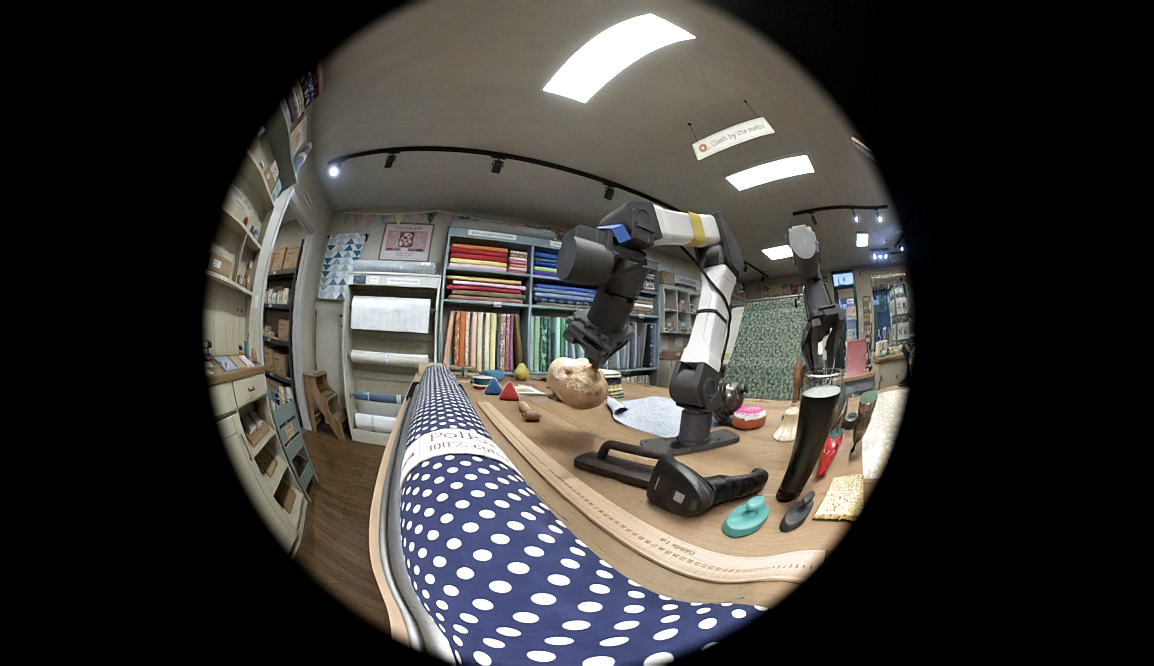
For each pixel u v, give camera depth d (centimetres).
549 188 245.8
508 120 143.0
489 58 73.9
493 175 218.1
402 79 64.3
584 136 163.2
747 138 85.1
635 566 13.7
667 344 403.0
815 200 126.7
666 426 57.6
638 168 199.3
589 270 33.4
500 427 56.1
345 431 199.9
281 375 136.6
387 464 29.3
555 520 9.1
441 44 40.4
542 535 7.1
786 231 234.9
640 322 377.9
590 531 20.9
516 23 36.9
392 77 54.6
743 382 181.3
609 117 138.0
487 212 296.5
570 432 56.6
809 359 27.5
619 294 37.0
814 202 131.9
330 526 37.3
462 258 259.1
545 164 201.9
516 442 47.3
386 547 10.1
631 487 30.5
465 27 26.6
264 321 136.0
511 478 12.4
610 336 38.6
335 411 206.5
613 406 73.2
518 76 96.9
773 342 171.7
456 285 255.8
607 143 169.6
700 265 50.3
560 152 185.8
